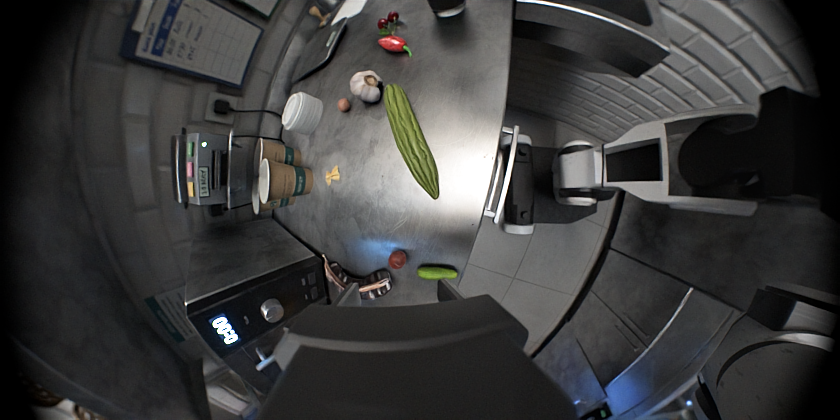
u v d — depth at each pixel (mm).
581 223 728
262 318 159
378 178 221
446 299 104
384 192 221
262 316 160
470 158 170
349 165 238
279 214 395
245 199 313
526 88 541
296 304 236
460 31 123
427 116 177
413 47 155
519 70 438
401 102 153
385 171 214
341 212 262
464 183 178
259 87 209
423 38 145
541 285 907
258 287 156
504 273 1008
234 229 250
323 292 311
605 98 279
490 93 141
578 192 285
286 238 319
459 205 185
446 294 104
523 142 663
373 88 167
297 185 247
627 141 115
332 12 186
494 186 410
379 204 228
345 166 242
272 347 172
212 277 110
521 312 992
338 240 279
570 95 410
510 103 742
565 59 179
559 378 502
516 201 743
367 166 224
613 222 602
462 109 159
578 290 779
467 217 184
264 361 127
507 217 846
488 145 158
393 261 206
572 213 633
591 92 308
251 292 143
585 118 484
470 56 133
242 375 96
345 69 208
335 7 173
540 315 929
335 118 236
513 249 959
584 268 747
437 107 169
